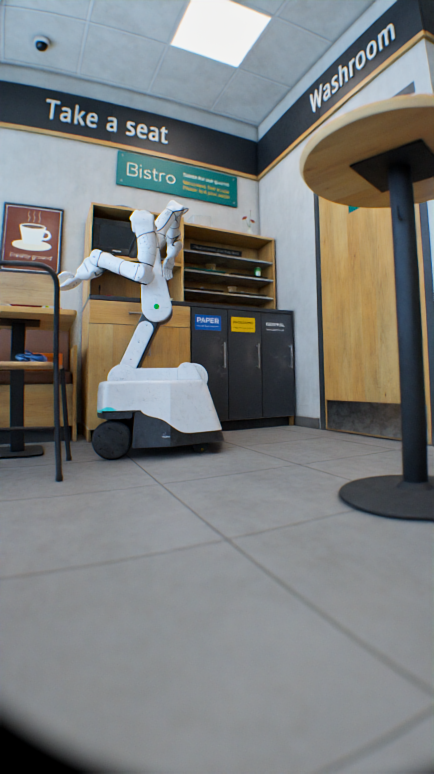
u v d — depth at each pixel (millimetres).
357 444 2227
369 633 535
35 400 2432
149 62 2998
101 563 772
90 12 2448
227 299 3476
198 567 764
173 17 2574
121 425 1902
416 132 1086
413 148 1155
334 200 1528
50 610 586
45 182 2933
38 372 2437
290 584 692
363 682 435
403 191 1239
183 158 3493
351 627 553
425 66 2127
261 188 3842
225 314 2977
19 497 1222
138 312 2622
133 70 3073
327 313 2905
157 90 3339
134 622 568
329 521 1014
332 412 2832
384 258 2425
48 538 892
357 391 2612
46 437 2481
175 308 2791
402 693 410
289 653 498
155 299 2128
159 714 385
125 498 1245
